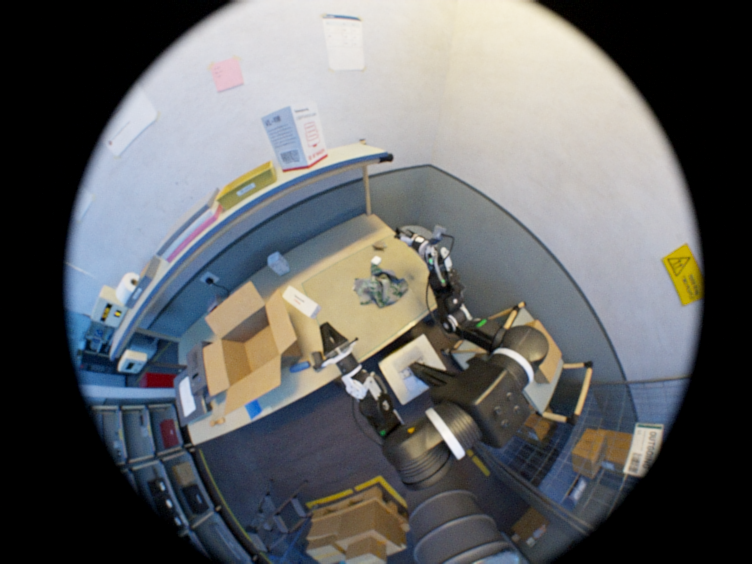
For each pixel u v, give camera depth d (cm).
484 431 12.7
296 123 21.2
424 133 59.8
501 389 14.7
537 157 30.8
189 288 41.0
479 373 20.5
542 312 62.8
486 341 28.7
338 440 89.1
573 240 34.2
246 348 48.7
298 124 21.9
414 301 61.1
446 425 15.4
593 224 23.3
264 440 78.4
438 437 14.3
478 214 76.4
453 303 38.1
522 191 46.0
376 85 29.9
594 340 32.2
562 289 46.9
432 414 18.2
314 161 33.9
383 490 64.2
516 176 44.2
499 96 24.1
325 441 87.5
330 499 55.2
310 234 77.8
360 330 55.4
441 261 37.2
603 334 27.2
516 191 48.6
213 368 30.3
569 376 48.6
